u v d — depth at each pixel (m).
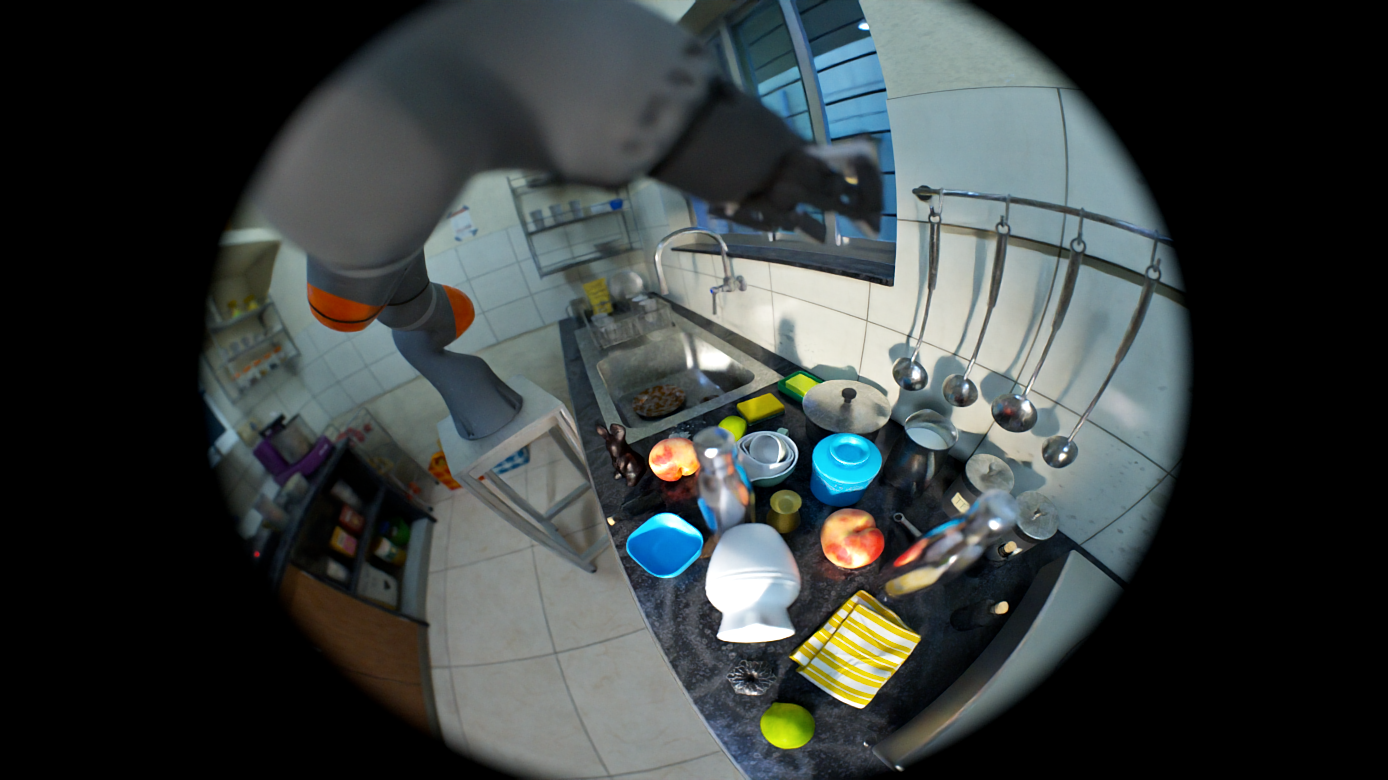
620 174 0.105
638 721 0.422
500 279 1.345
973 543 0.146
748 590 0.222
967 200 0.245
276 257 0.518
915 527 0.324
